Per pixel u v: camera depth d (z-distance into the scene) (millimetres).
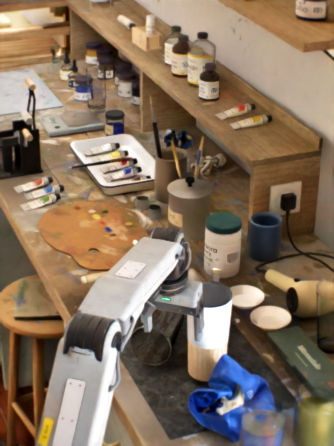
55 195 2658
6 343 3289
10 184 2757
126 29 3267
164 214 2609
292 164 2405
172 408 1898
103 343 1414
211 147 2998
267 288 2290
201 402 1840
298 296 2135
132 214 2608
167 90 2789
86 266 2359
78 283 2300
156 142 2603
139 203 2616
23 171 2803
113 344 1423
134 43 3130
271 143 2444
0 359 3362
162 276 1630
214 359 1943
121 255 2407
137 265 1587
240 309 2211
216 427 1809
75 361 1419
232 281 2316
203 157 2869
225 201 2681
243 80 2755
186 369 2010
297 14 2129
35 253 2420
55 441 1400
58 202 2662
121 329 1476
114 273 1556
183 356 2050
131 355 2051
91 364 1413
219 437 1825
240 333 2126
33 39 3987
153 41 3053
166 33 3219
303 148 2420
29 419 3244
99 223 2548
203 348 1928
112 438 2014
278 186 2402
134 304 1495
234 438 1819
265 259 2388
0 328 3253
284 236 2497
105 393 1416
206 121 2566
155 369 2009
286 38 2052
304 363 1993
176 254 1685
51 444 1402
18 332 2674
